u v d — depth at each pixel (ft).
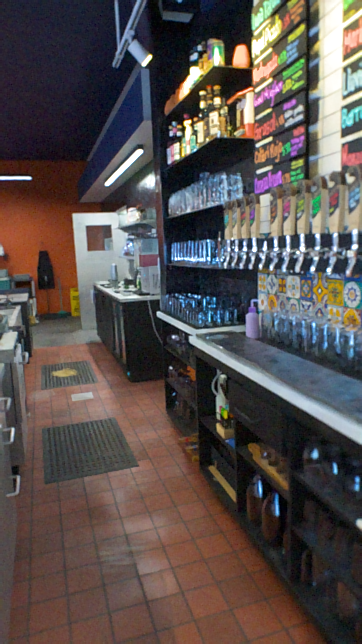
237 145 8.567
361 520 4.208
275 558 6.009
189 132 9.317
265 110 6.962
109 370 17.478
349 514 4.401
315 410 4.493
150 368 15.805
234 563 6.604
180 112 10.229
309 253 5.778
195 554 6.833
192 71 8.710
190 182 11.367
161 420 12.191
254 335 7.688
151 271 15.358
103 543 7.183
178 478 9.098
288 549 5.527
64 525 7.701
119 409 13.169
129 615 5.750
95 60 14.855
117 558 6.820
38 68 15.299
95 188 25.029
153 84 10.955
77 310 32.355
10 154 28.296
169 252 11.473
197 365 8.311
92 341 23.204
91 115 20.877
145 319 15.485
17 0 11.139
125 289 18.421
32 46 13.652
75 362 18.897
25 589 6.272
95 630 5.545
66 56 14.455
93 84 16.993
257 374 5.678
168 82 10.840
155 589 6.168
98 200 31.108
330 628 4.888
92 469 9.591
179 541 7.151
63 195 31.293
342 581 4.528
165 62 10.750
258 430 5.821
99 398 14.225
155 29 10.325
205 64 8.099
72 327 27.750
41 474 9.508
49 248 31.535
